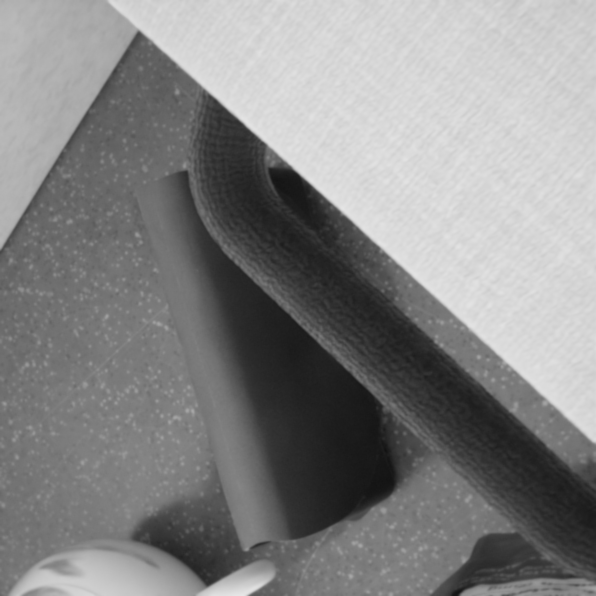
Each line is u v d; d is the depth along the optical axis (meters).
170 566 0.422
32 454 0.483
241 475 0.361
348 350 0.206
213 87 0.145
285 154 0.142
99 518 0.472
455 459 0.200
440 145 0.132
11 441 0.487
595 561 0.190
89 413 0.471
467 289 0.132
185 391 0.452
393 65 0.134
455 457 0.200
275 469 0.364
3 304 0.484
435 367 0.202
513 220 0.129
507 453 0.196
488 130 0.130
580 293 0.127
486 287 0.131
